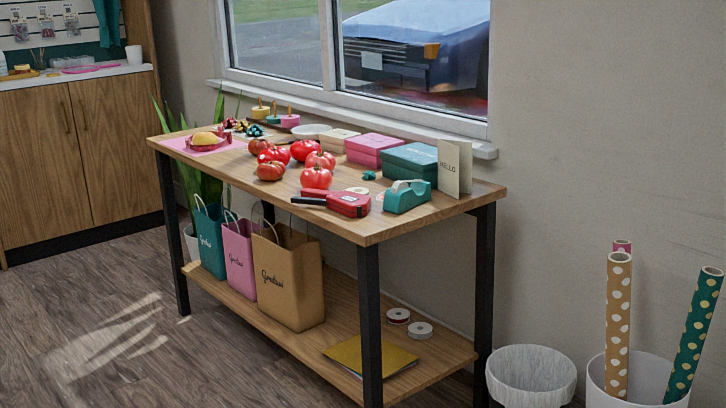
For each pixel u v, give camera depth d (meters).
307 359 2.166
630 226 1.811
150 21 3.883
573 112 1.862
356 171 2.170
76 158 3.472
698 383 1.768
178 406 2.328
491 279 2.074
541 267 2.085
